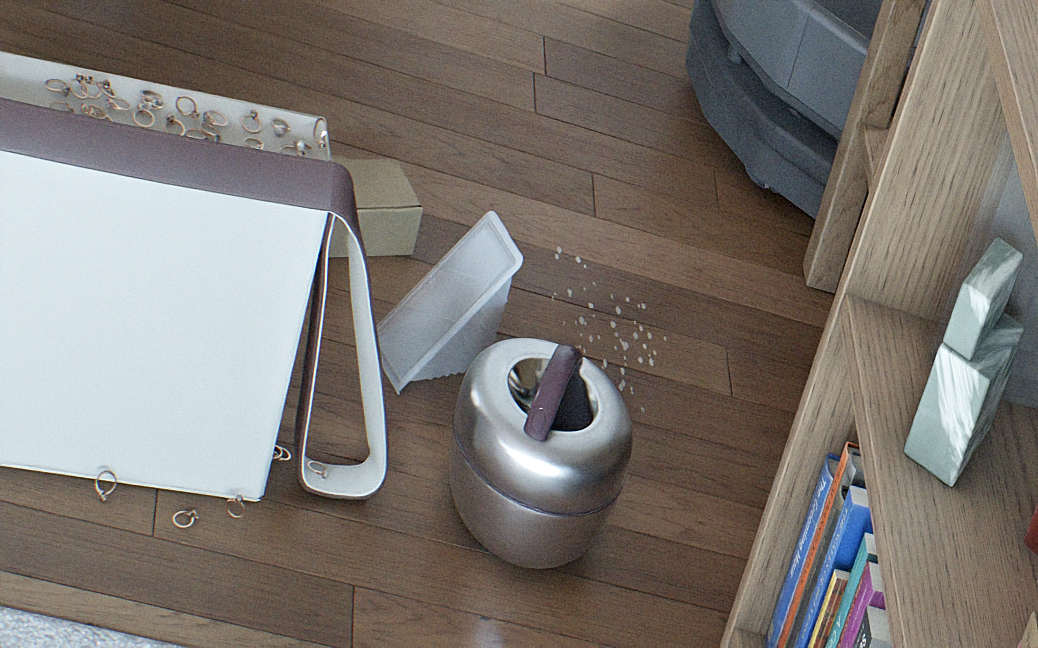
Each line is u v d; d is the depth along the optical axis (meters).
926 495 2.347
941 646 2.209
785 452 2.597
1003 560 2.327
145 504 2.768
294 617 2.739
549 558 2.905
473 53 3.604
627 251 3.423
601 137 3.583
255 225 2.685
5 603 2.599
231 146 2.621
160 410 2.746
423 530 2.907
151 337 2.705
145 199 2.636
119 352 2.702
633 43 3.782
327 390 3.005
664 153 3.616
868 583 2.386
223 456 2.794
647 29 3.825
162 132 2.593
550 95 3.605
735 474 3.190
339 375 3.031
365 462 2.915
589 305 3.309
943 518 2.333
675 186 3.571
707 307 3.406
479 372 2.898
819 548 2.531
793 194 3.574
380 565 2.842
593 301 3.319
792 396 3.345
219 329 2.724
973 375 2.330
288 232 2.699
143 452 2.763
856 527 2.478
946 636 2.221
